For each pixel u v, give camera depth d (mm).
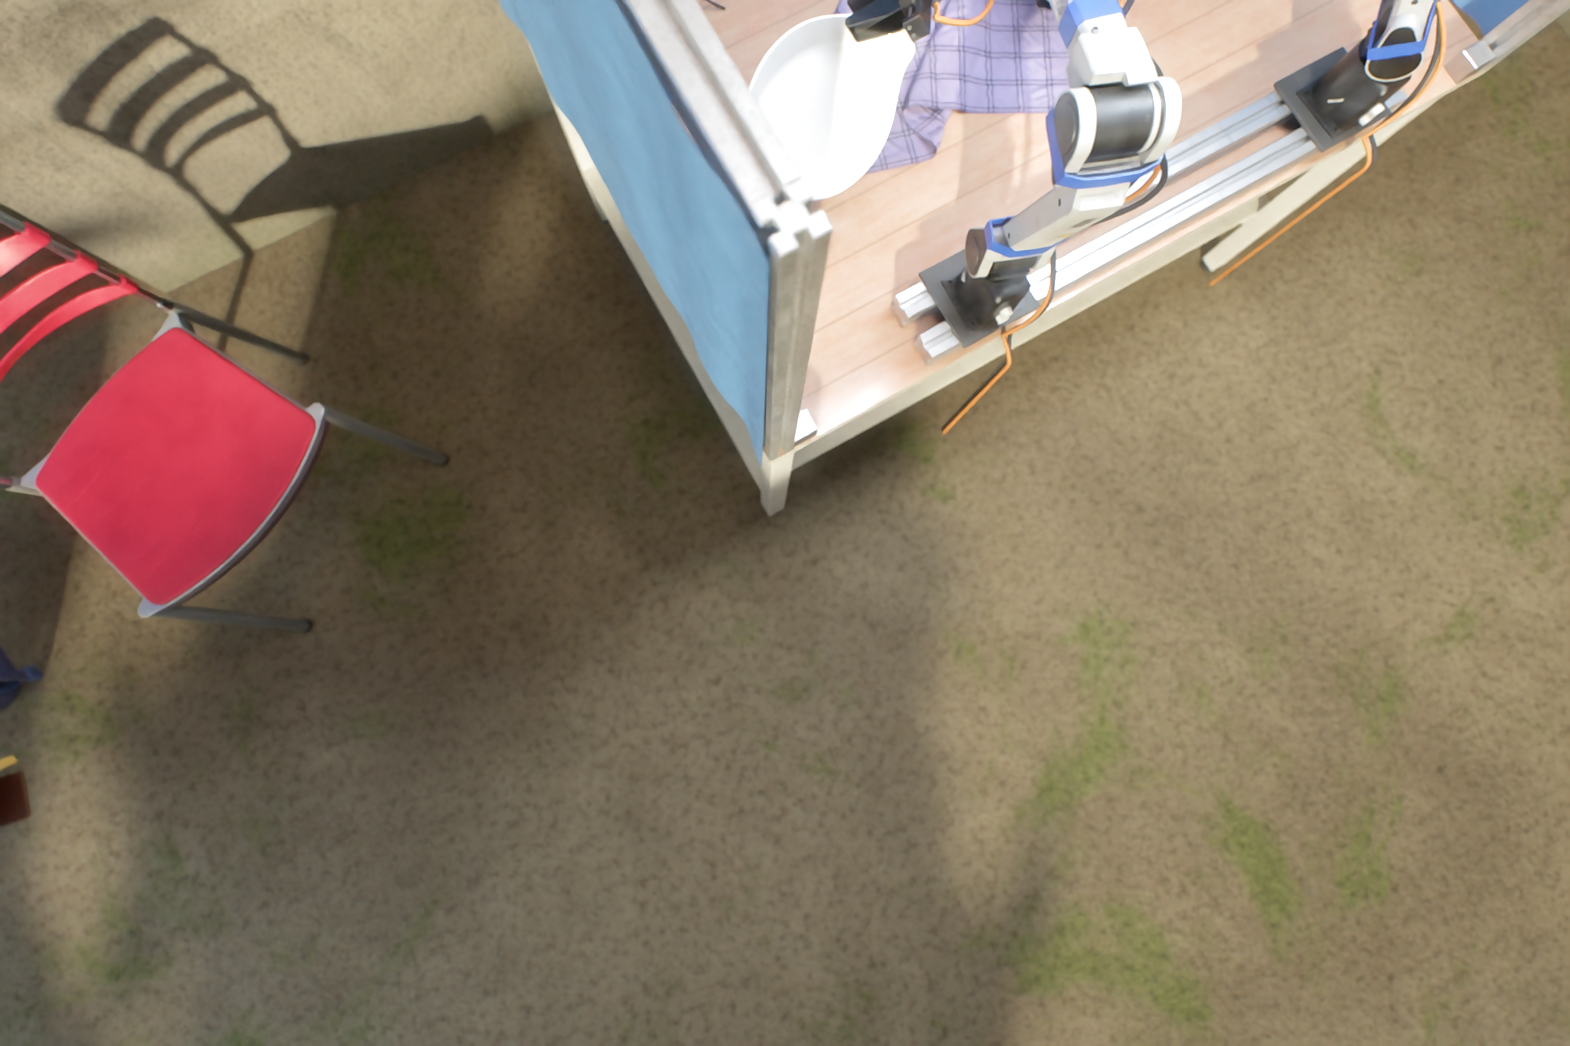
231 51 1421
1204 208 1115
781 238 474
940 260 1142
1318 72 1144
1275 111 1140
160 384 1380
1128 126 656
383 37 1545
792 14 1201
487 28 1645
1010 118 1178
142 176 1559
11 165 1410
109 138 1455
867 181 1160
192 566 1316
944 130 1174
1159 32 1203
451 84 1730
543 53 1012
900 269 1139
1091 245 1105
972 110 1176
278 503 1340
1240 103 1186
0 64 1255
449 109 1791
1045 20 1202
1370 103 1069
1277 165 1127
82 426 1371
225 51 1415
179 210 1676
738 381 920
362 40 1529
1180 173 1137
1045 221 787
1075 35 680
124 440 1365
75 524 1329
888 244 1145
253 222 1806
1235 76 1193
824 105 910
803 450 1588
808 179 925
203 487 1346
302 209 1844
